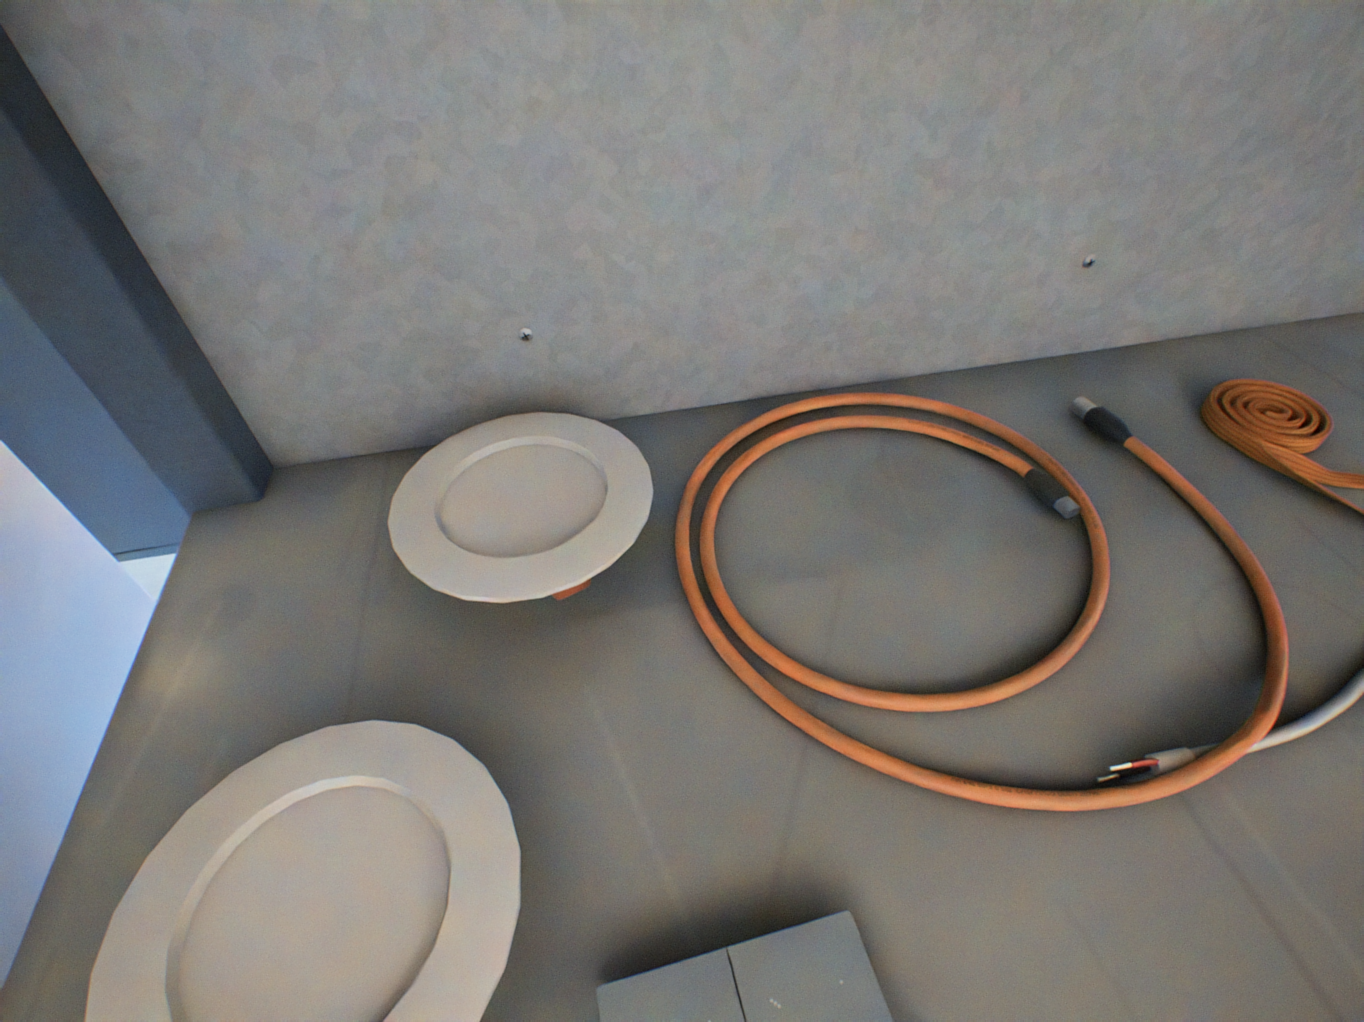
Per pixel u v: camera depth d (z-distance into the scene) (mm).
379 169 290
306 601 320
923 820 245
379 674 293
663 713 276
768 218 336
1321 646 287
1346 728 263
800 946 209
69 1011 215
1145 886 229
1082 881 230
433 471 327
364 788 228
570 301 348
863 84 301
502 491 321
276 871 212
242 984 192
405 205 302
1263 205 382
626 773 260
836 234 349
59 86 252
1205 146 351
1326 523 331
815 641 297
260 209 293
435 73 270
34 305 278
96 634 388
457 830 215
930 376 420
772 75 292
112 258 277
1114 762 257
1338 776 251
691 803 252
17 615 339
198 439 334
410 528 302
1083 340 428
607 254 334
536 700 282
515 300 342
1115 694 275
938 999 210
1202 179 364
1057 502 335
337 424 374
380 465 383
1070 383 411
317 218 300
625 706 279
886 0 280
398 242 313
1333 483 346
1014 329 412
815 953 208
